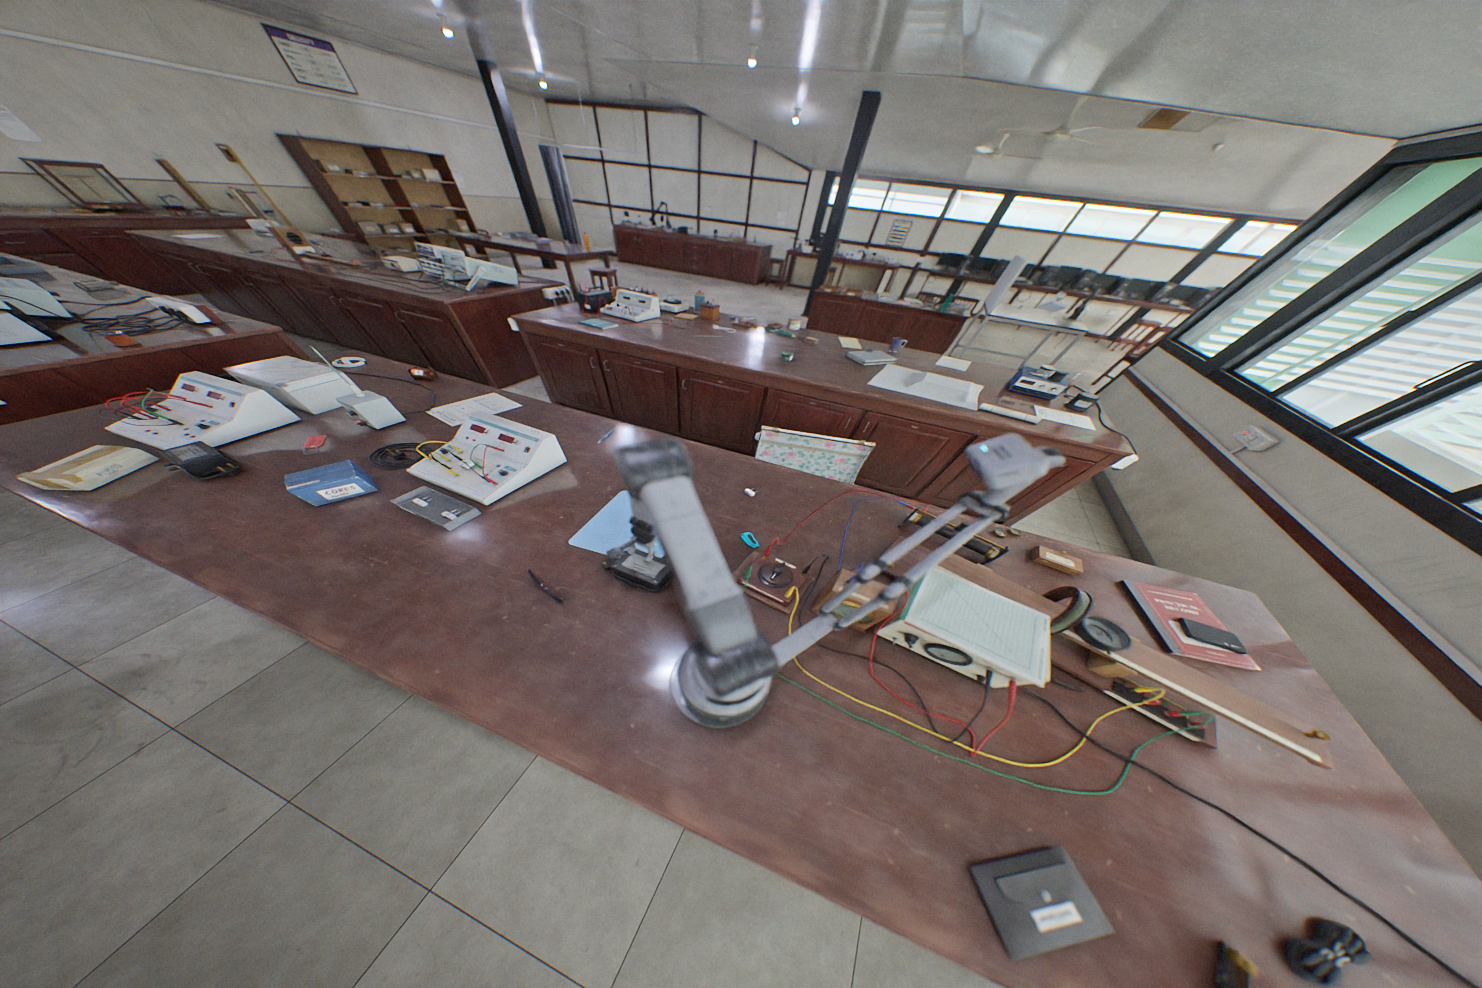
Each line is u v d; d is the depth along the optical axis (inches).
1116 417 123.25
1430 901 22.90
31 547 65.45
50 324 66.43
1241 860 23.58
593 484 46.24
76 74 141.28
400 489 42.35
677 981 36.23
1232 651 35.27
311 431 49.22
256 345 74.23
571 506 42.82
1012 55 109.40
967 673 30.69
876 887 21.10
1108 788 25.97
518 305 119.00
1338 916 21.98
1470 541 46.92
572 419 57.93
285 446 46.33
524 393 127.19
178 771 44.59
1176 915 21.37
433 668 27.90
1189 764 27.67
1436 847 25.10
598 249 213.82
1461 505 49.51
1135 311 261.48
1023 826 23.88
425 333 113.96
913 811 23.94
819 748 26.20
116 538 33.95
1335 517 60.11
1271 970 20.06
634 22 127.91
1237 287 105.34
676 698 26.38
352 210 221.10
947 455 82.34
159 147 161.80
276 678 53.22
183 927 35.95
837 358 93.05
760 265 306.38
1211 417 90.26
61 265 141.88
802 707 28.22
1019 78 123.00
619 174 305.98
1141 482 100.11
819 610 26.26
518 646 29.77
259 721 49.14
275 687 52.34
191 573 31.99
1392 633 48.82
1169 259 235.60
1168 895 21.99
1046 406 81.12
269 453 45.02
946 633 27.67
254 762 45.89
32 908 35.98
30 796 41.81
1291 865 23.62
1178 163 172.79
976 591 31.08
